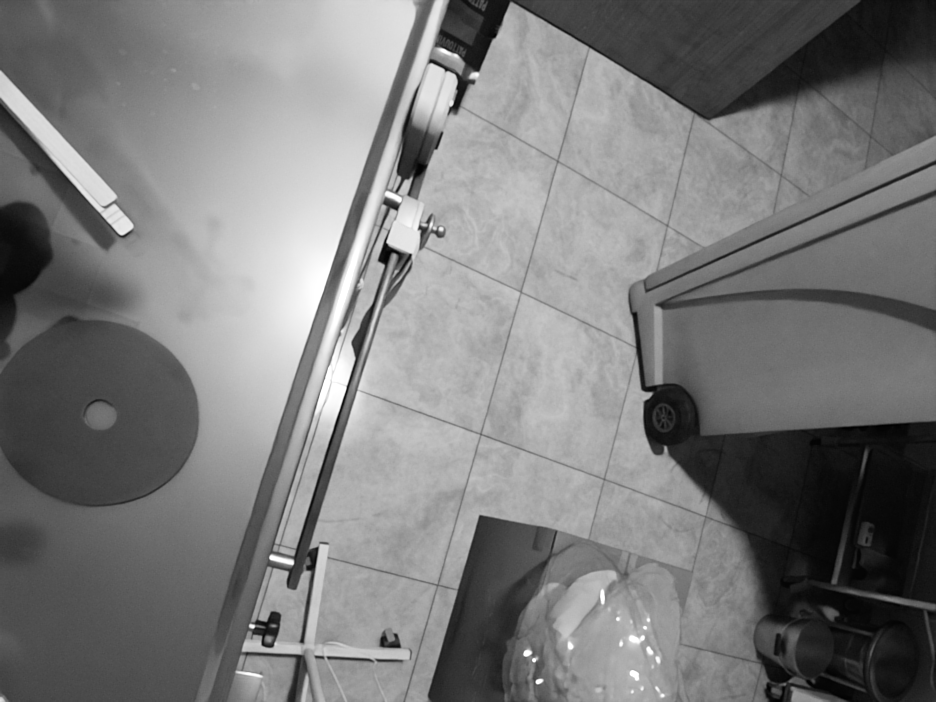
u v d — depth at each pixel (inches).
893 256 38.40
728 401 56.29
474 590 55.79
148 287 15.54
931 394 38.10
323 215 17.17
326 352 16.91
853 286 41.57
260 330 16.61
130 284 15.39
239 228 16.34
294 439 16.63
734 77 63.58
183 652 16.03
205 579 16.21
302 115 16.89
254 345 16.56
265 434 16.72
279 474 16.51
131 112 15.28
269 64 16.51
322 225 17.17
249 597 16.27
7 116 14.25
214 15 15.95
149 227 15.51
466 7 46.86
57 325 14.75
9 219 14.29
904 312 38.91
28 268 14.48
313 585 51.43
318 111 17.05
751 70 62.02
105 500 15.13
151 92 15.44
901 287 38.27
